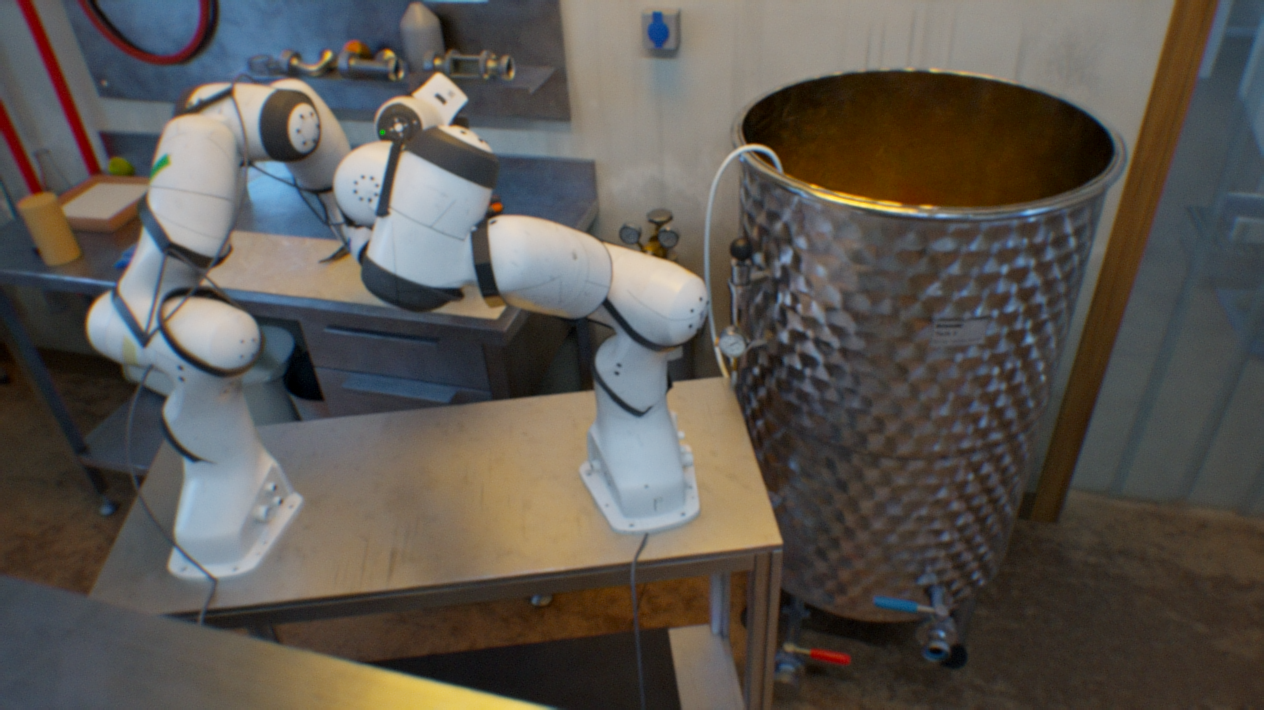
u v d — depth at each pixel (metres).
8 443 2.901
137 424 2.566
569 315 1.115
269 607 1.248
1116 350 3.023
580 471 1.418
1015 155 1.749
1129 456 2.596
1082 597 2.194
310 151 1.277
